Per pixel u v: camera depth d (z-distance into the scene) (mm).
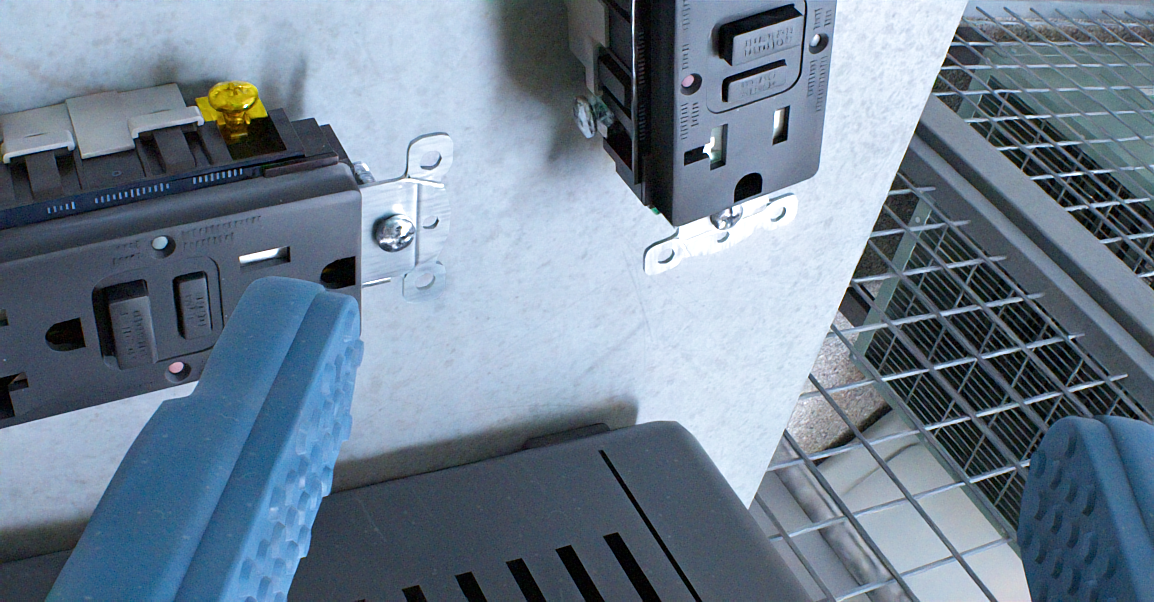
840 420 2220
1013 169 1111
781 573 283
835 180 304
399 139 236
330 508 273
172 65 204
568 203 268
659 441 309
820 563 1214
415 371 280
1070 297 986
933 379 1913
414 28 222
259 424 103
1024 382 1961
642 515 290
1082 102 1535
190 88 209
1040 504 124
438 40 226
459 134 242
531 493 288
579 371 306
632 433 310
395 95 230
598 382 312
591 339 300
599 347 304
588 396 314
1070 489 117
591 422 322
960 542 2040
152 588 85
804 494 1258
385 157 238
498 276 272
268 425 103
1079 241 1036
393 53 223
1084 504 113
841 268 328
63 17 189
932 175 1105
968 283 1812
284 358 110
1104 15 1613
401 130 235
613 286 292
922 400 1866
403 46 223
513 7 229
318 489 115
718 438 354
